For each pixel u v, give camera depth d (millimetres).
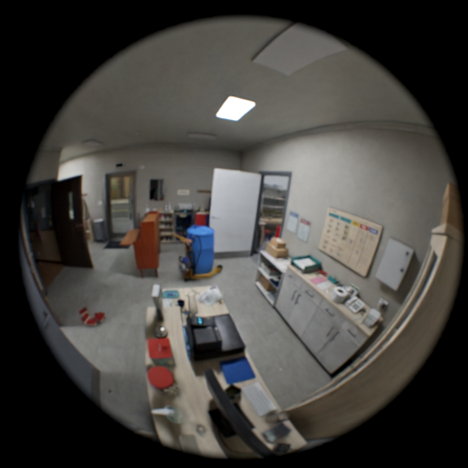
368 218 1261
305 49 327
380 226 1104
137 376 874
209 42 354
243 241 3815
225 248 3706
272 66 614
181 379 464
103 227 3440
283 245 2478
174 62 526
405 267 786
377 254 1160
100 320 1278
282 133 2310
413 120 366
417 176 624
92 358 737
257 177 3361
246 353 880
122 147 2952
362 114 868
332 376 1078
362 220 1310
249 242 3886
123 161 3147
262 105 1392
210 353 767
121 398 496
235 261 3746
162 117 1700
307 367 1287
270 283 2596
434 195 474
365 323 950
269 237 5372
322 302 1429
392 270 921
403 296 798
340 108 966
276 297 2251
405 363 116
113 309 1633
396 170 845
